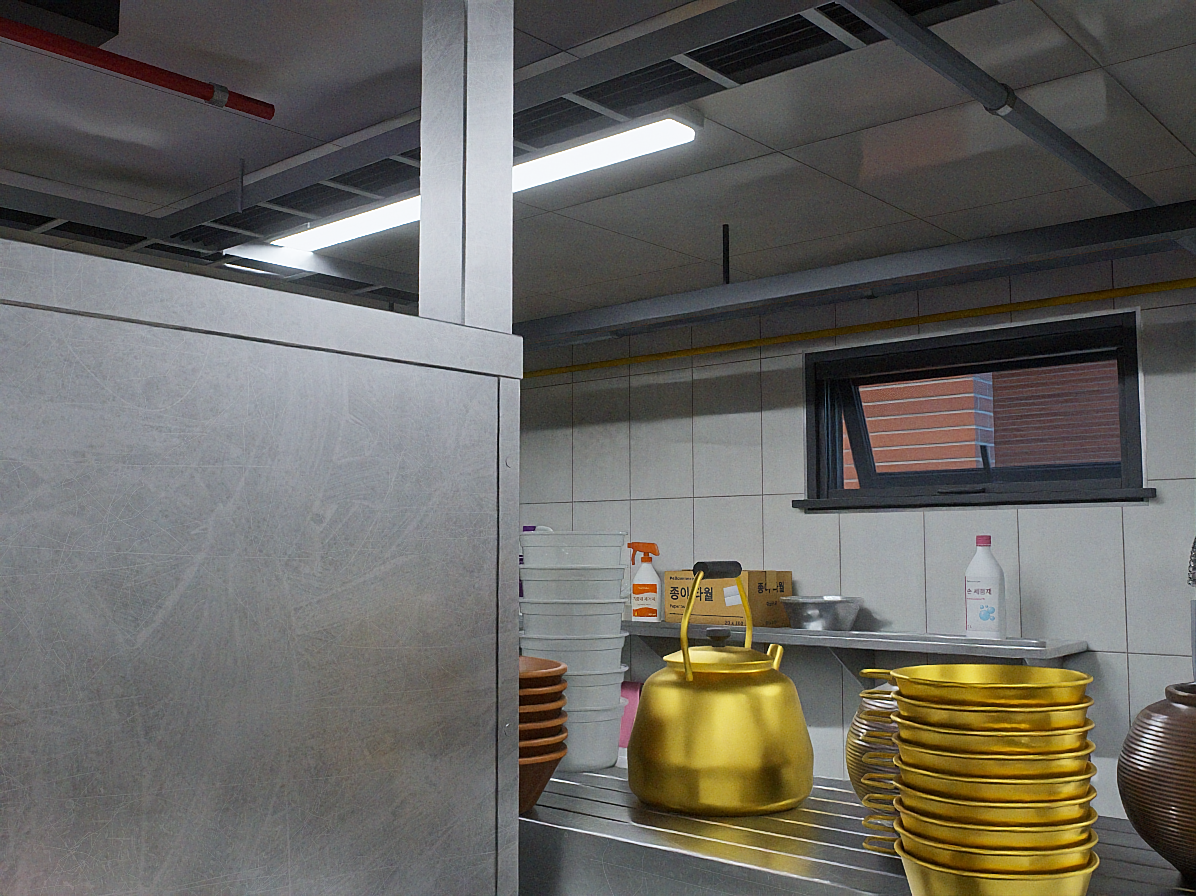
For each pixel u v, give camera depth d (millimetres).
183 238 2476
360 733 721
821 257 3009
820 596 3159
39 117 2009
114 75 1833
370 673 729
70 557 591
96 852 592
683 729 991
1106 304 2752
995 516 2900
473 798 788
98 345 609
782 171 2319
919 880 690
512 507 830
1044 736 659
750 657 1029
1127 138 2127
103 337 611
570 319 2981
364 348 737
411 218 2468
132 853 606
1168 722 769
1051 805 654
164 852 620
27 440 578
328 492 713
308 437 705
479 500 808
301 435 701
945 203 2535
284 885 674
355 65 1802
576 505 3840
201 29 1672
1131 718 2657
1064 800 663
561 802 1037
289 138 2123
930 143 2157
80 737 589
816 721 3198
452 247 825
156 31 1677
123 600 611
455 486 792
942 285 2975
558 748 999
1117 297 2737
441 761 769
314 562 703
